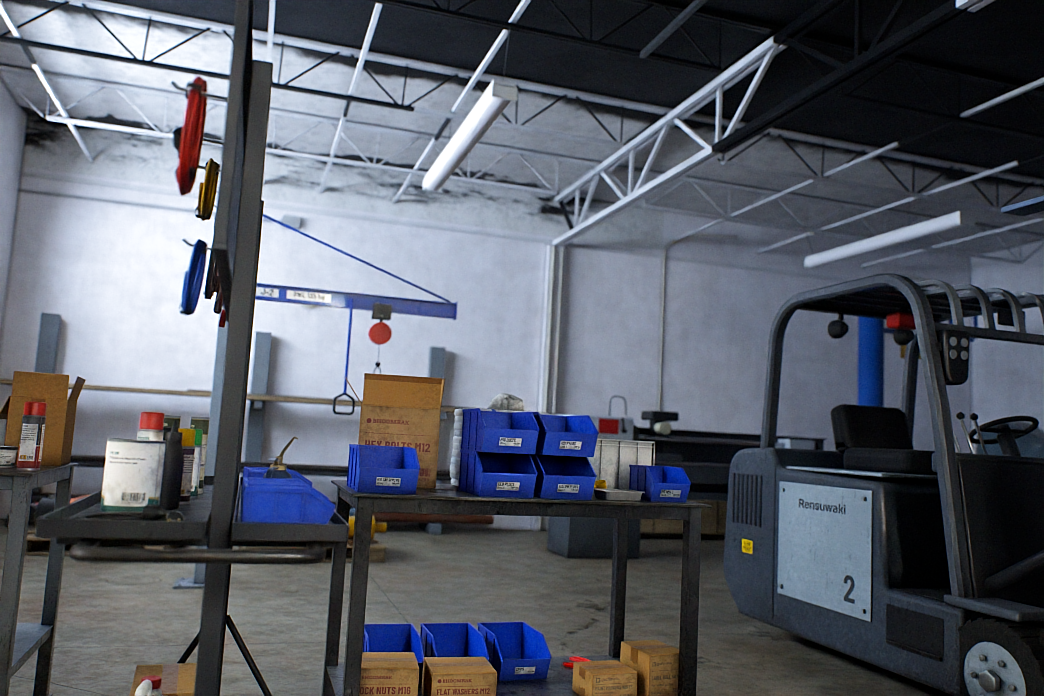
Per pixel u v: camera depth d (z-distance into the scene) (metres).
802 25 6.308
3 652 2.753
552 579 7.054
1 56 7.930
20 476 2.812
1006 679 3.463
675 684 3.039
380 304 6.422
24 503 2.809
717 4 6.296
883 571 4.172
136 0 6.708
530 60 7.392
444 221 10.900
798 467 4.928
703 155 7.525
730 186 10.542
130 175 9.783
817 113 8.129
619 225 11.670
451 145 7.082
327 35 7.124
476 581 6.754
